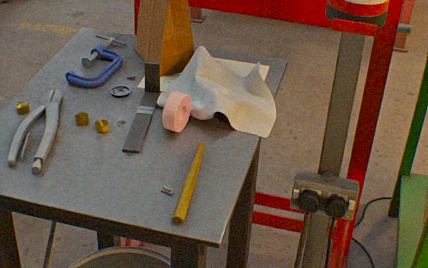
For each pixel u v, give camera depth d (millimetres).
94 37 1510
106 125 1201
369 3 1152
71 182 1084
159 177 1107
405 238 1949
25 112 1241
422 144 2685
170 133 1213
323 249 1654
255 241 2178
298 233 2219
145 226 1008
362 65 3213
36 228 2171
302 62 3204
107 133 1203
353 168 1889
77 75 1325
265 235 2203
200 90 1268
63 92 1310
